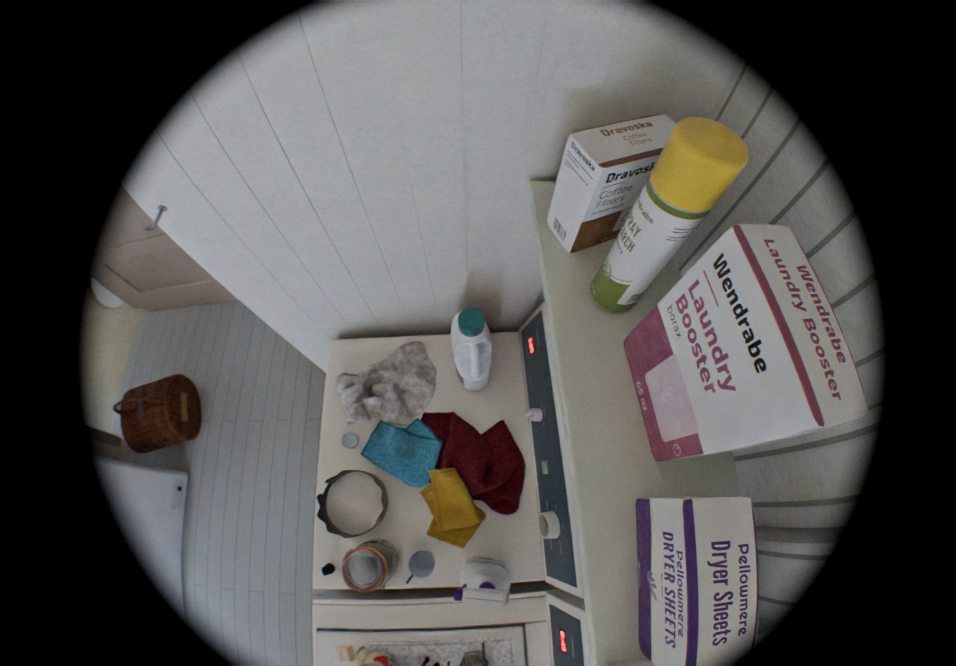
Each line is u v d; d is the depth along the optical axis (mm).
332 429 929
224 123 415
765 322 217
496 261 772
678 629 254
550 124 470
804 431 196
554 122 467
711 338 274
